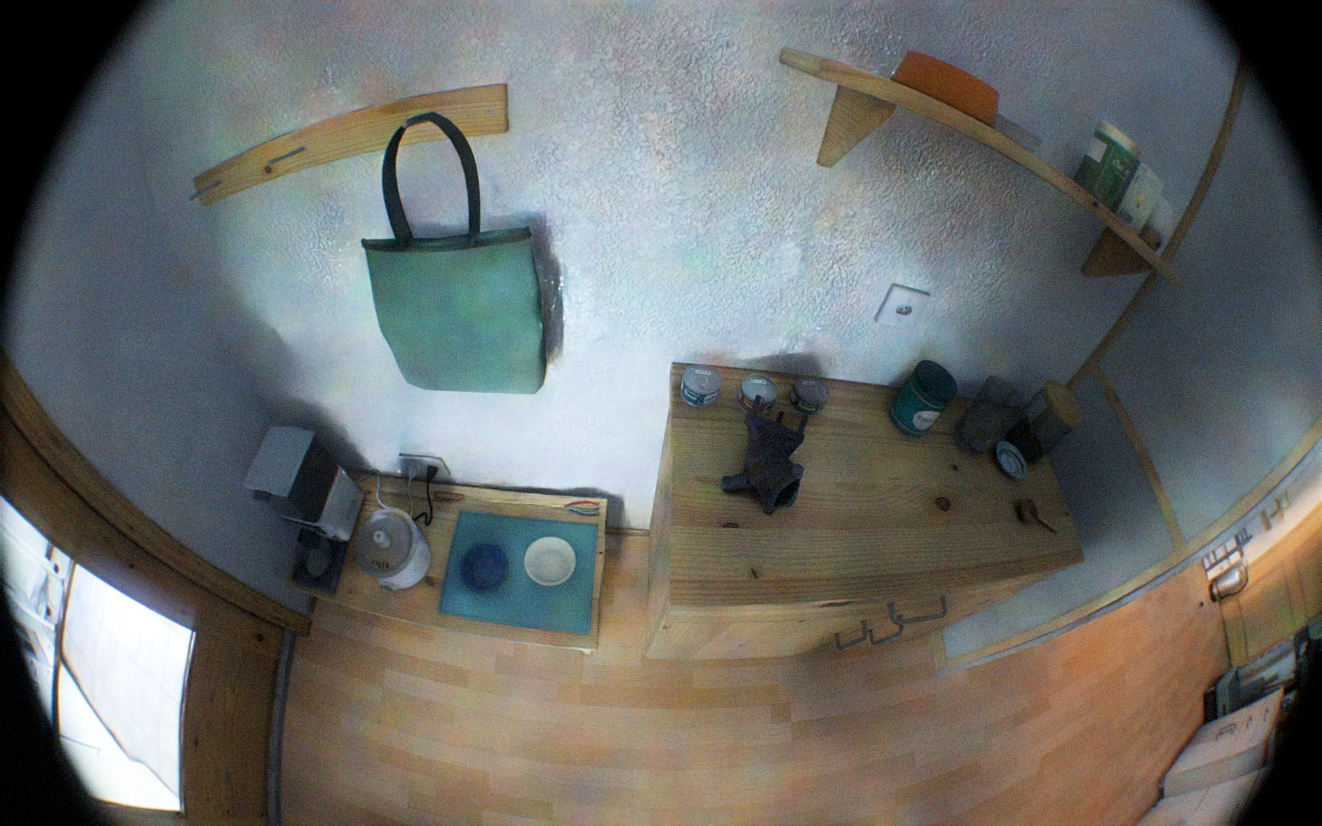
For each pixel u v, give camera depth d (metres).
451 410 0.911
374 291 0.542
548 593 1.006
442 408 0.905
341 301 0.639
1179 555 0.402
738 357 0.791
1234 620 0.985
